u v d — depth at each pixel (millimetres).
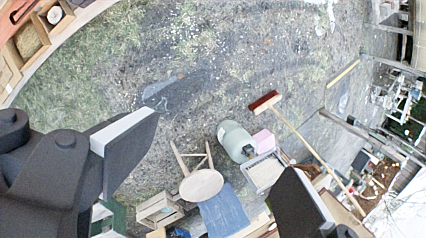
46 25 434
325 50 1573
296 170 69
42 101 772
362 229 705
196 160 1532
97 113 1004
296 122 1870
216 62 1197
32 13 375
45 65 697
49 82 756
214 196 1163
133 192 1419
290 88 1596
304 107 1817
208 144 1502
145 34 925
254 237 997
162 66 1063
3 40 168
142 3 825
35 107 755
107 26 801
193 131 1382
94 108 981
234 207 1044
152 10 871
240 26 1135
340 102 2154
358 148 3738
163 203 1414
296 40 1372
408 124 3586
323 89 1834
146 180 1416
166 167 1438
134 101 1086
